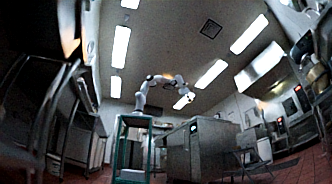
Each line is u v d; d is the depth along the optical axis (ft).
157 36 7.653
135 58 9.362
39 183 0.540
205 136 4.097
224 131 4.634
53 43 1.005
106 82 11.967
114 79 11.591
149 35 7.558
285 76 6.809
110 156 11.559
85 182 2.701
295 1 1.063
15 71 1.034
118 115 14.608
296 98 4.641
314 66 1.502
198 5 5.555
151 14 6.178
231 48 8.156
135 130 14.948
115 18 6.138
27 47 0.826
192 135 4.361
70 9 0.829
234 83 12.007
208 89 13.109
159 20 6.576
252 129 7.686
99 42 7.612
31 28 0.617
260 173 3.507
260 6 4.539
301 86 4.286
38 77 1.507
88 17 4.413
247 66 8.674
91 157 4.075
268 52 6.547
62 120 4.536
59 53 1.195
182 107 16.910
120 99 15.098
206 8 5.667
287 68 6.457
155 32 7.365
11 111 0.978
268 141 5.420
